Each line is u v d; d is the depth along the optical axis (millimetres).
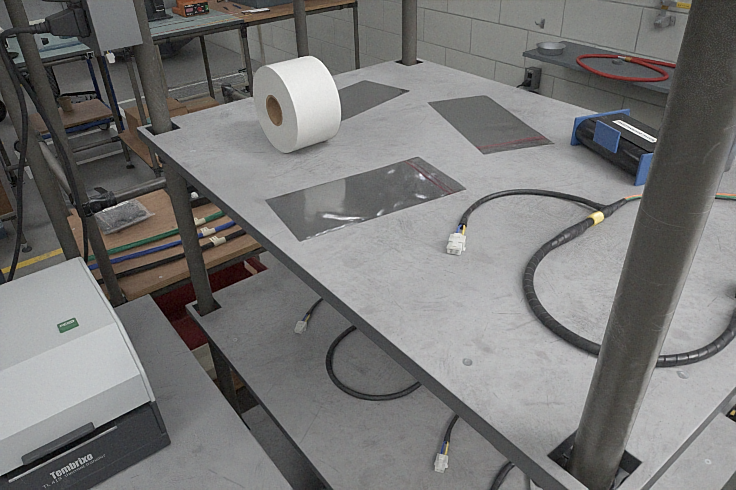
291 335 942
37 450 625
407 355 422
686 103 209
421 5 3508
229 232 1548
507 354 419
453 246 524
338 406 814
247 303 1015
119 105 4614
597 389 302
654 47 2469
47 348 649
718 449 730
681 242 237
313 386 847
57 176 1309
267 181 666
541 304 455
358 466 730
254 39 5433
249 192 645
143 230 1572
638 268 253
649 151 618
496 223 572
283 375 867
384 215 592
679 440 351
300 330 939
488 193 625
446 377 402
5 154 3356
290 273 1087
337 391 837
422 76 981
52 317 695
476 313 459
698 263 505
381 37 3927
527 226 566
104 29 670
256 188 652
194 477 717
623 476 358
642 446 349
